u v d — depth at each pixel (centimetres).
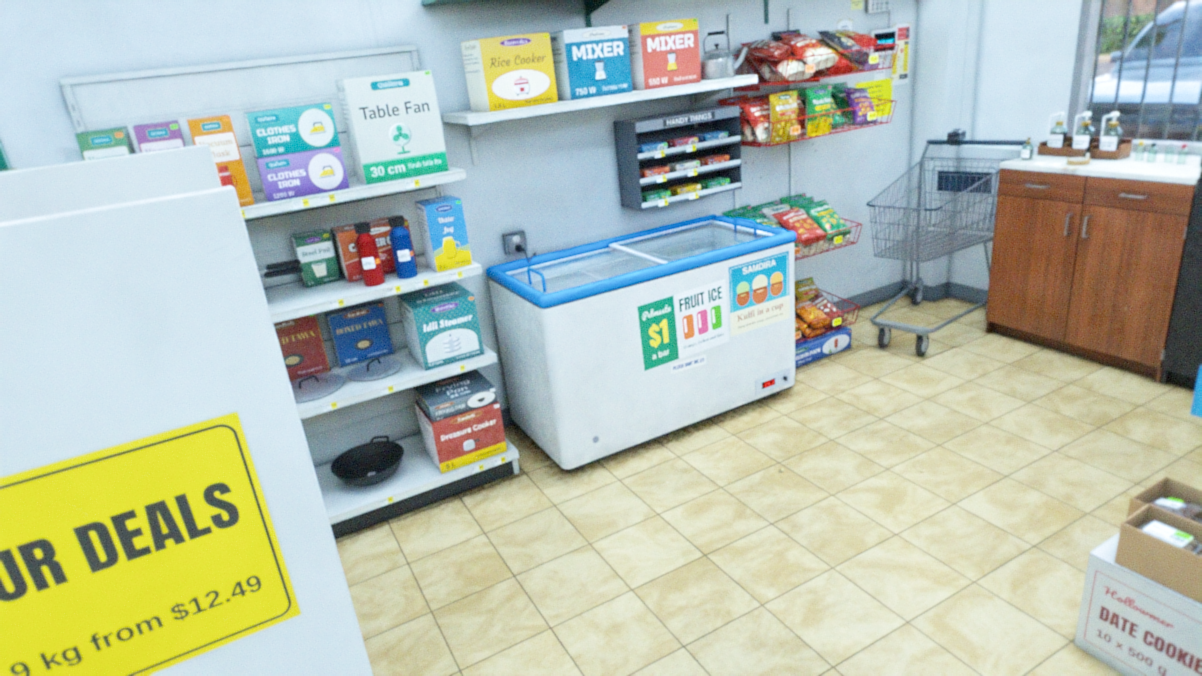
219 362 66.2
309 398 282.4
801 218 380.7
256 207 249.1
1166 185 313.8
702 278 316.5
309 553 75.3
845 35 373.0
